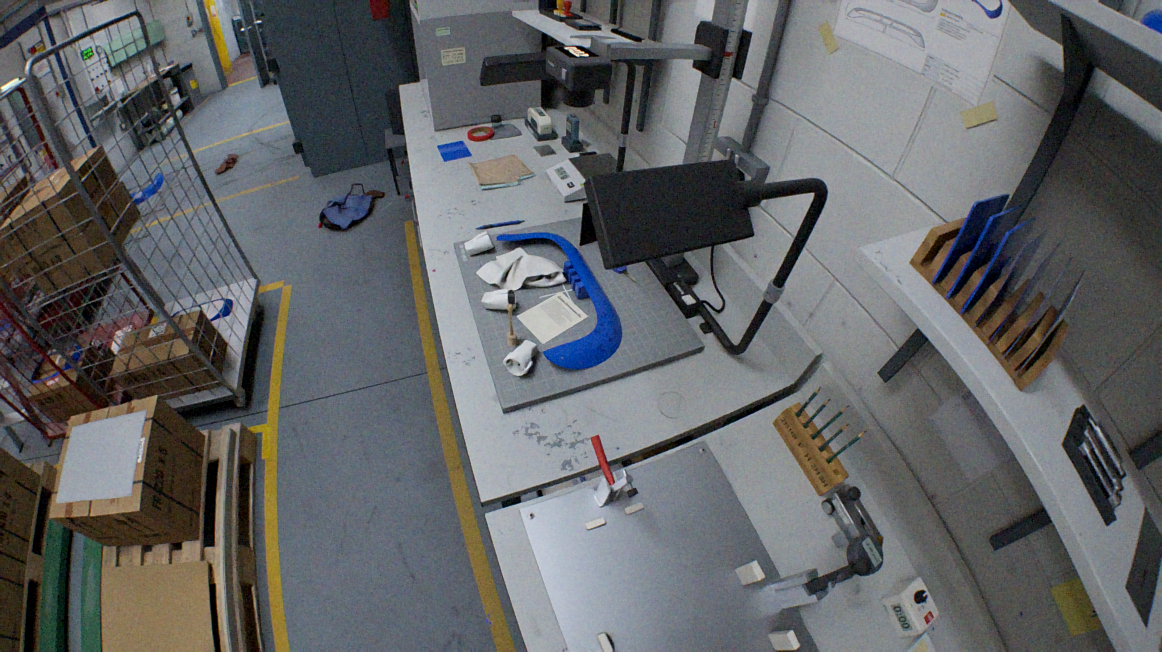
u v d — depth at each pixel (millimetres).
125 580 895
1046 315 240
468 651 1084
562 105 1666
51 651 556
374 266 2342
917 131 446
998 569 344
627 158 1266
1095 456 162
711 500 616
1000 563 344
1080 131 203
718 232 451
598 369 792
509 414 744
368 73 2685
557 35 980
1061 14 107
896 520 544
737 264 895
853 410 638
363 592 1191
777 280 641
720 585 520
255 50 4952
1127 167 152
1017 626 272
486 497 637
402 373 1844
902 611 417
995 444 387
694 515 600
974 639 327
